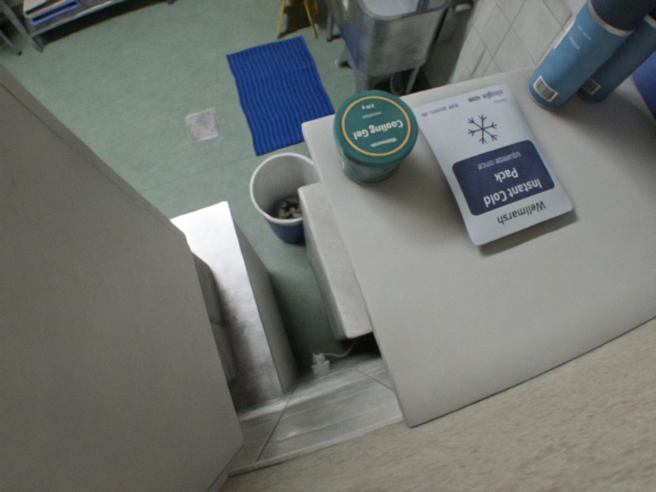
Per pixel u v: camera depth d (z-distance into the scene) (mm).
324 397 794
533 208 423
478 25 1620
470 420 338
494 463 231
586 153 457
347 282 1233
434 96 472
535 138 460
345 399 678
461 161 430
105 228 310
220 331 1036
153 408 291
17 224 193
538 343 400
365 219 432
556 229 432
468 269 420
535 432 253
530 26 1319
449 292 413
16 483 133
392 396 560
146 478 240
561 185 445
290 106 2340
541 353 398
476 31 1654
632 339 369
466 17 1681
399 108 390
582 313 408
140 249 377
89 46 2480
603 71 422
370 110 389
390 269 419
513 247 426
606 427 212
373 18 1575
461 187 426
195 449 343
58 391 186
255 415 848
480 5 1551
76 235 258
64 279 227
